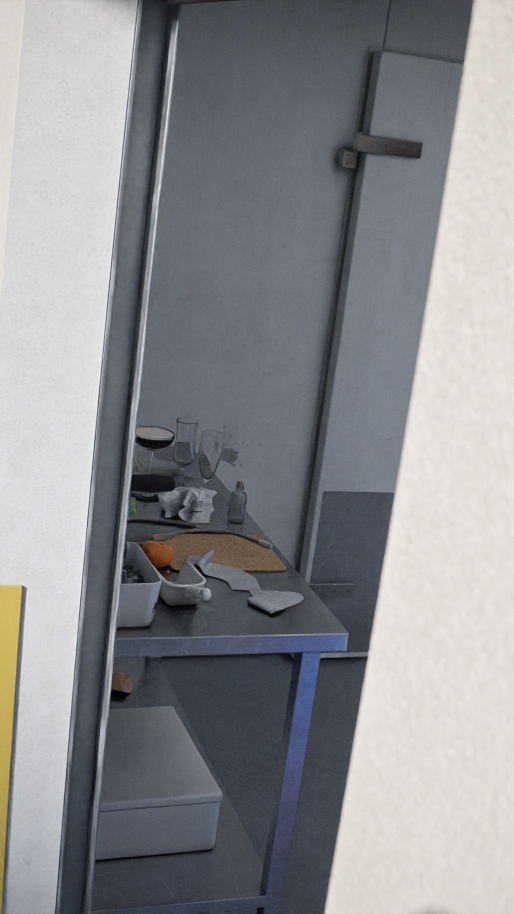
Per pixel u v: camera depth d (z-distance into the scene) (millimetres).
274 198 3794
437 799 480
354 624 4265
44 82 1666
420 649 497
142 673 3540
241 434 4006
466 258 469
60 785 2014
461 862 460
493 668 443
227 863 2729
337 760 3667
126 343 1876
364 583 4226
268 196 3787
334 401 3980
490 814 441
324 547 4134
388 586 527
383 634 530
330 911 576
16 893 2053
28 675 1935
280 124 3727
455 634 470
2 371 1773
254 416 4000
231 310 3865
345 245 3905
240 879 2679
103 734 2016
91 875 2089
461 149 474
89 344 1801
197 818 2727
